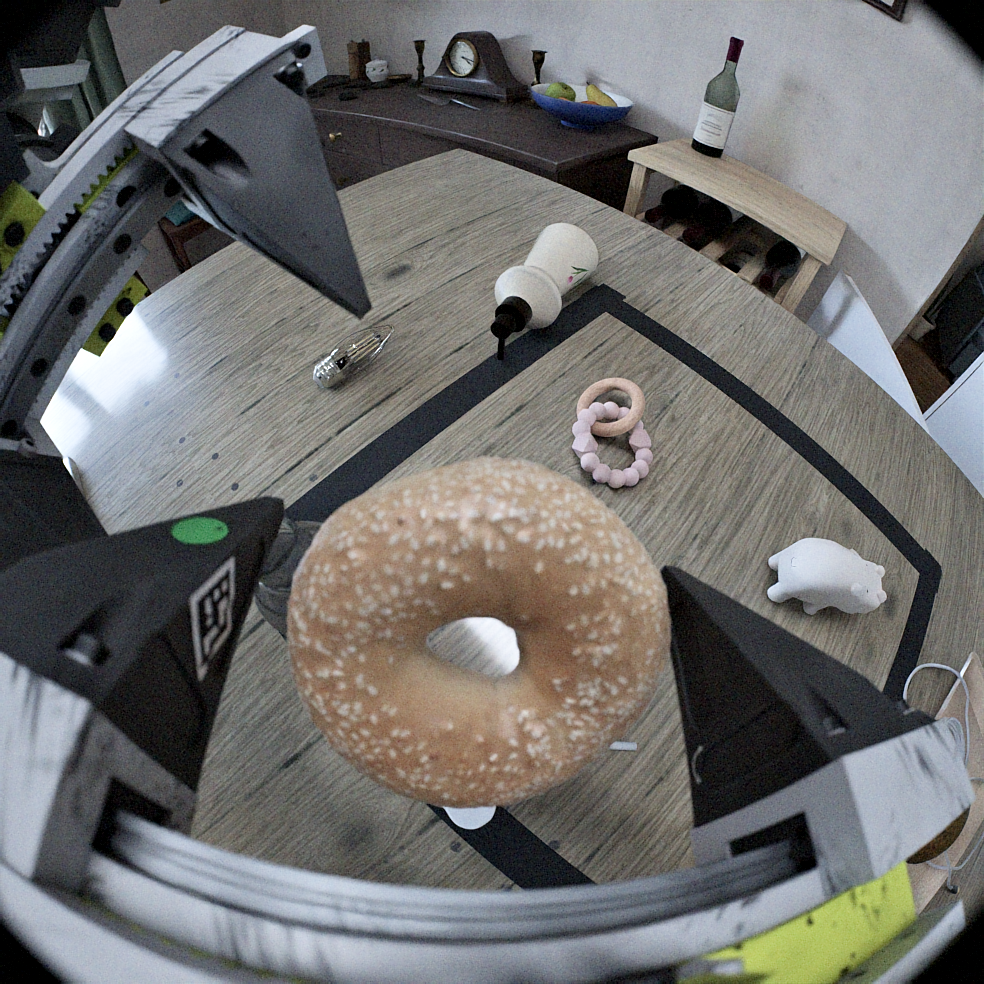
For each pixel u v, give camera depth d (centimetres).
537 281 36.9
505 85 90.3
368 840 22.1
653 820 22.9
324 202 7.9
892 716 5.1
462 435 36.9
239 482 34.3
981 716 22.2
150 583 5.1
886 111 41.6
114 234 7.3
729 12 47.8
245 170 7.1
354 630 7.7
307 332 43.0
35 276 6.7
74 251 6.9
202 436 36.5
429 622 8.3
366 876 20.8
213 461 35.2
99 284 7.9
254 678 26.9
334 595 7.6
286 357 41.2
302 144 7.4
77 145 5.7
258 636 28.4
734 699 6.8
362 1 94.4
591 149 74.3
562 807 23.6
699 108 72.8
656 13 58.2
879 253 65.5
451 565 7.7
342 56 122.9
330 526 8.4
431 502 7.9
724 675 7.3
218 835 20.9
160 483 34.0
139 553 5.6
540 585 8.1
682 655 8.9
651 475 35.5
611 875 21.1
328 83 120.5
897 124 41.7
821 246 56.7
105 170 6.4
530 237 52.4
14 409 7.2
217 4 88.3
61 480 8.5
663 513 33.8
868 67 37.0
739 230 82.8
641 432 35.1
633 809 23.4
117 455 35.4
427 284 46.8
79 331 9.1
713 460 36.4
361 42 104.6
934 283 58.1
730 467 36.1
